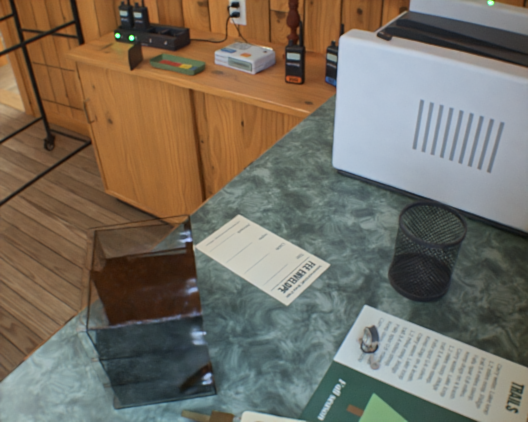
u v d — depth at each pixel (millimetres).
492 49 731
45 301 1812
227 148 1651
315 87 1445
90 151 2662
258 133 1534
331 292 611
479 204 686
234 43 1635
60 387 509
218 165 1725
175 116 1674
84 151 2665
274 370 525
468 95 608
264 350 547
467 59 598
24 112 3101
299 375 519
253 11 1725
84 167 2537
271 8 1677
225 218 730
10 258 2003
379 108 695
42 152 2680
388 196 761
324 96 1396
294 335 562
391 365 523
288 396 500
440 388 496
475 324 561
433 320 570
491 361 518
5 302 1807
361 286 617
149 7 1988
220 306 599
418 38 753
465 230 547
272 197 766
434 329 559
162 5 1943
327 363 530
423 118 664
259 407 491
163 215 2060
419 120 668
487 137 623
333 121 951
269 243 684
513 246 663
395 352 536
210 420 477
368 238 687
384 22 1480
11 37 2703
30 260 1991
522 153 607
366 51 656
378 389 500
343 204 748
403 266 638
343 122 744
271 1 1661
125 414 485
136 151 1920
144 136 1836
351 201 753
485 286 607
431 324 565
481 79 586
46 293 1844
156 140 1808
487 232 688
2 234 2128
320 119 959
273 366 530
